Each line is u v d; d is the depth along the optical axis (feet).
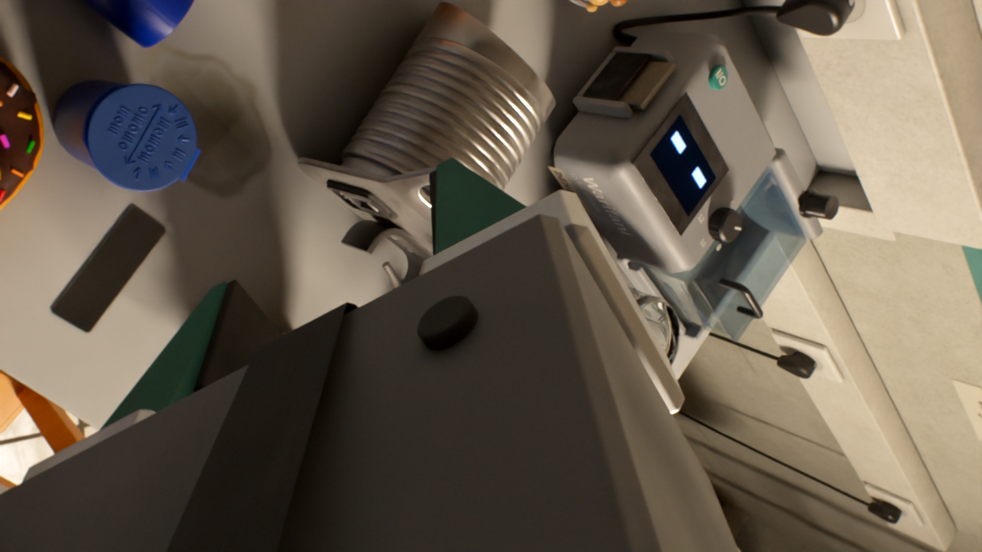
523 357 0.256
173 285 1.833
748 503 8.087
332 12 1.906
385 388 0.280
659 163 2.168
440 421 0.253
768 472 6.855
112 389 1.806
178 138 1.509
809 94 2.847
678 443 0.336
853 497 5.241
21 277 1.655
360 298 2.114
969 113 2.344
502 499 0.217
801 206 2.557
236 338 0.513
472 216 0.432
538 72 2.283
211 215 1.848
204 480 0.266
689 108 2.187
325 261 2.035
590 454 0.214
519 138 1.869
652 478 0.228
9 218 1.620
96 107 1.422
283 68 1.869
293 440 0.258
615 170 2.147
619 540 0.190
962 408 4.035
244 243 1.906
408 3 2.012
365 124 1.874
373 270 2.119
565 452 0.218
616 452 0.213
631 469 0.209
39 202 1.644
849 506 6.277
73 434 3.352
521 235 0.310
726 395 5.974
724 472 7.709
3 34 1.548
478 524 0.215
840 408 4.473
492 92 1.811
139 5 1.527
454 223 0.436
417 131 1.773
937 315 3.530
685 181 2.241
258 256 1.932
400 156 1.769
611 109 2.187
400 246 2.023
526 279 0.287
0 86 1.461
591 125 2.240
